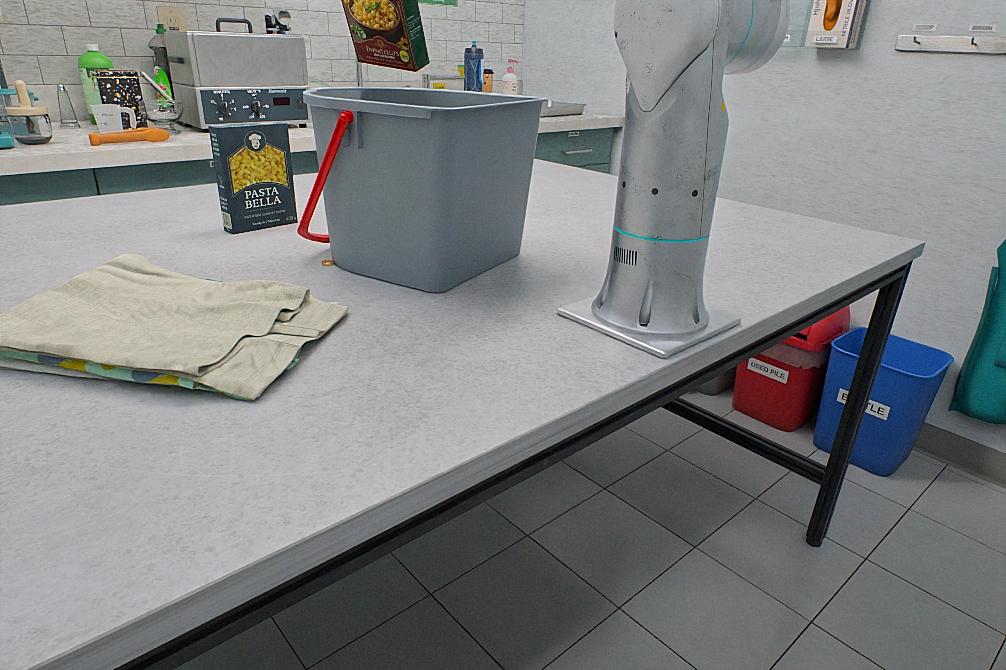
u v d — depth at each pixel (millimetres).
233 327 768
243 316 779
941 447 2019
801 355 2001
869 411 1894
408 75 2591
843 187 2046
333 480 538
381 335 805
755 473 1930
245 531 479
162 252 1074
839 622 1431
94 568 441
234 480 533
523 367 739
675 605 1460
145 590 425
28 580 429
